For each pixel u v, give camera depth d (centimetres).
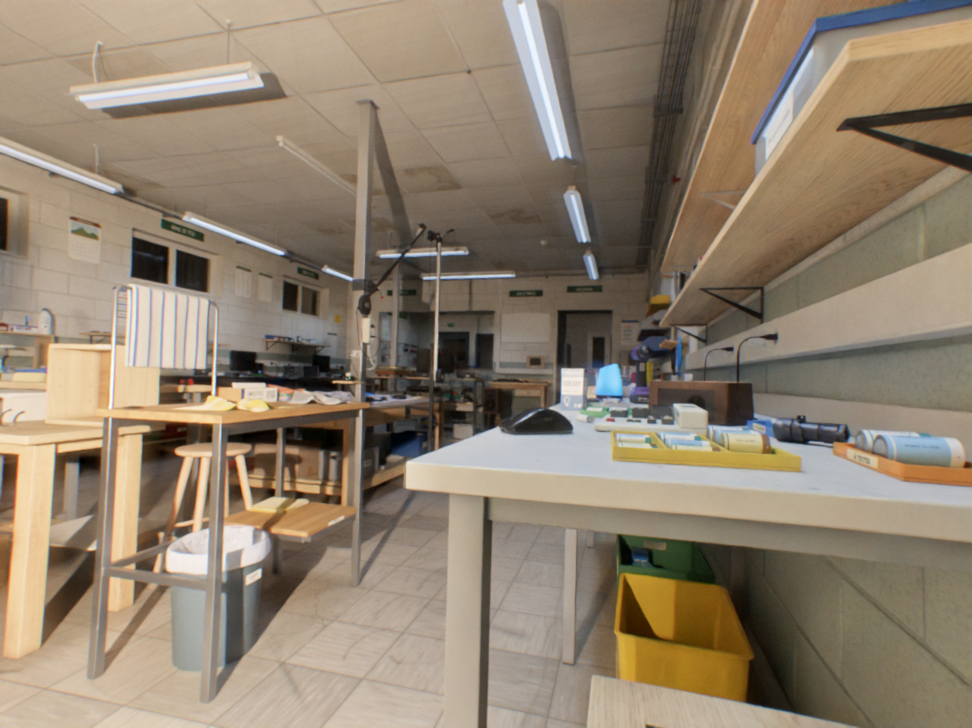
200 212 605.5
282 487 240.9
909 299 64.0
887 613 79.6
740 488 41.8
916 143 53.7
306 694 151.0
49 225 477.0
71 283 495.2
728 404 99.1
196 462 257.2
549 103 286.5
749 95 102.0
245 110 364.8
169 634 183.5
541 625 196.5
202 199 558.7
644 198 519.4
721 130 116.2
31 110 380.1
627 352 784.2
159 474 455.3
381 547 280.1
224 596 163.5
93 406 216.2
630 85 321.0
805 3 77.9
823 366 104.4
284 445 241.9
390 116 367.3
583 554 277.7
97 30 287.2
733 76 95.9
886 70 46.4
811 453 63.1
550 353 879.3
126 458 201.3
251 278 731.0
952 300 56.0
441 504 377.7
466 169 458.5
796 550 45.7
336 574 240.7
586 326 1219.3
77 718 140.9
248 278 724.7
